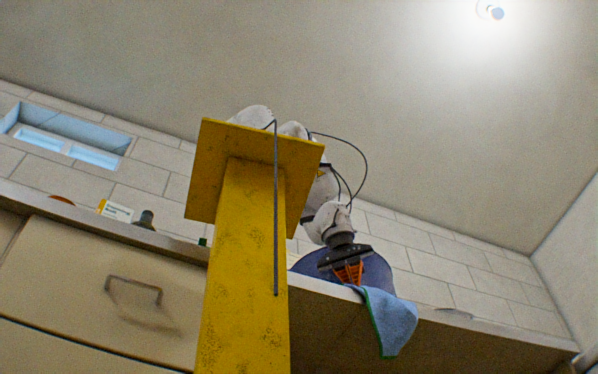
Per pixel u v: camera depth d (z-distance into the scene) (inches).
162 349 28.18
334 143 96.55
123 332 27.90
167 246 34.73
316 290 37.62
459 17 82.33
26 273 27.86
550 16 81.94
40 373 23.20
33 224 31.23
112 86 87.31
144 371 26.40
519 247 115.21
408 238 99.80
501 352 43.95
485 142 97.56
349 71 87.96
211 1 79.43
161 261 34.00
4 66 83.02
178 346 28.87
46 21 78.92
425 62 87.29
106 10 78.90
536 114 94.02
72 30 80.41
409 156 98.90
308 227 48.47
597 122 95.33
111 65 84.91
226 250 25.39
